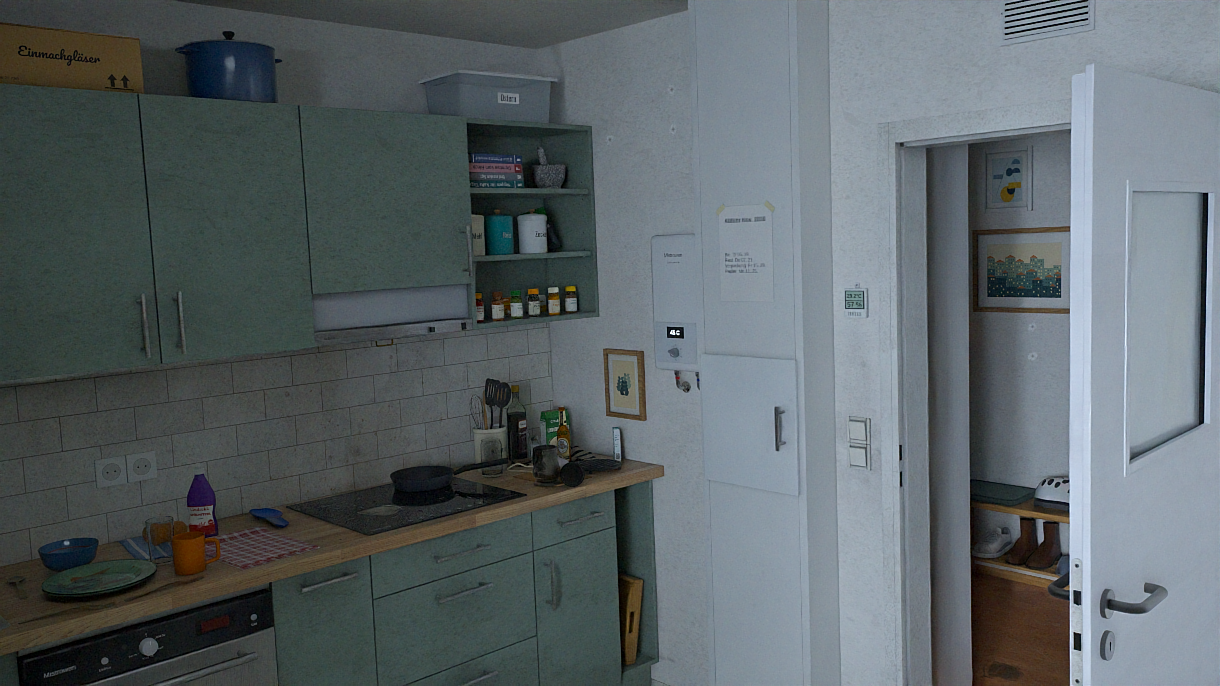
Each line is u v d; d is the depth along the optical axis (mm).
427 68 3724
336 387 3520
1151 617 2026
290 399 3407
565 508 3497
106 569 2718
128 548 2960
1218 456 2314
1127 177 1835
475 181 3583
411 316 3385
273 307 3003
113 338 2707
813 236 3082
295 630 2834
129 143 2713
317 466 3485
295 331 3054
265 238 2978
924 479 3122
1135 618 1959
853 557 3209
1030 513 4657
